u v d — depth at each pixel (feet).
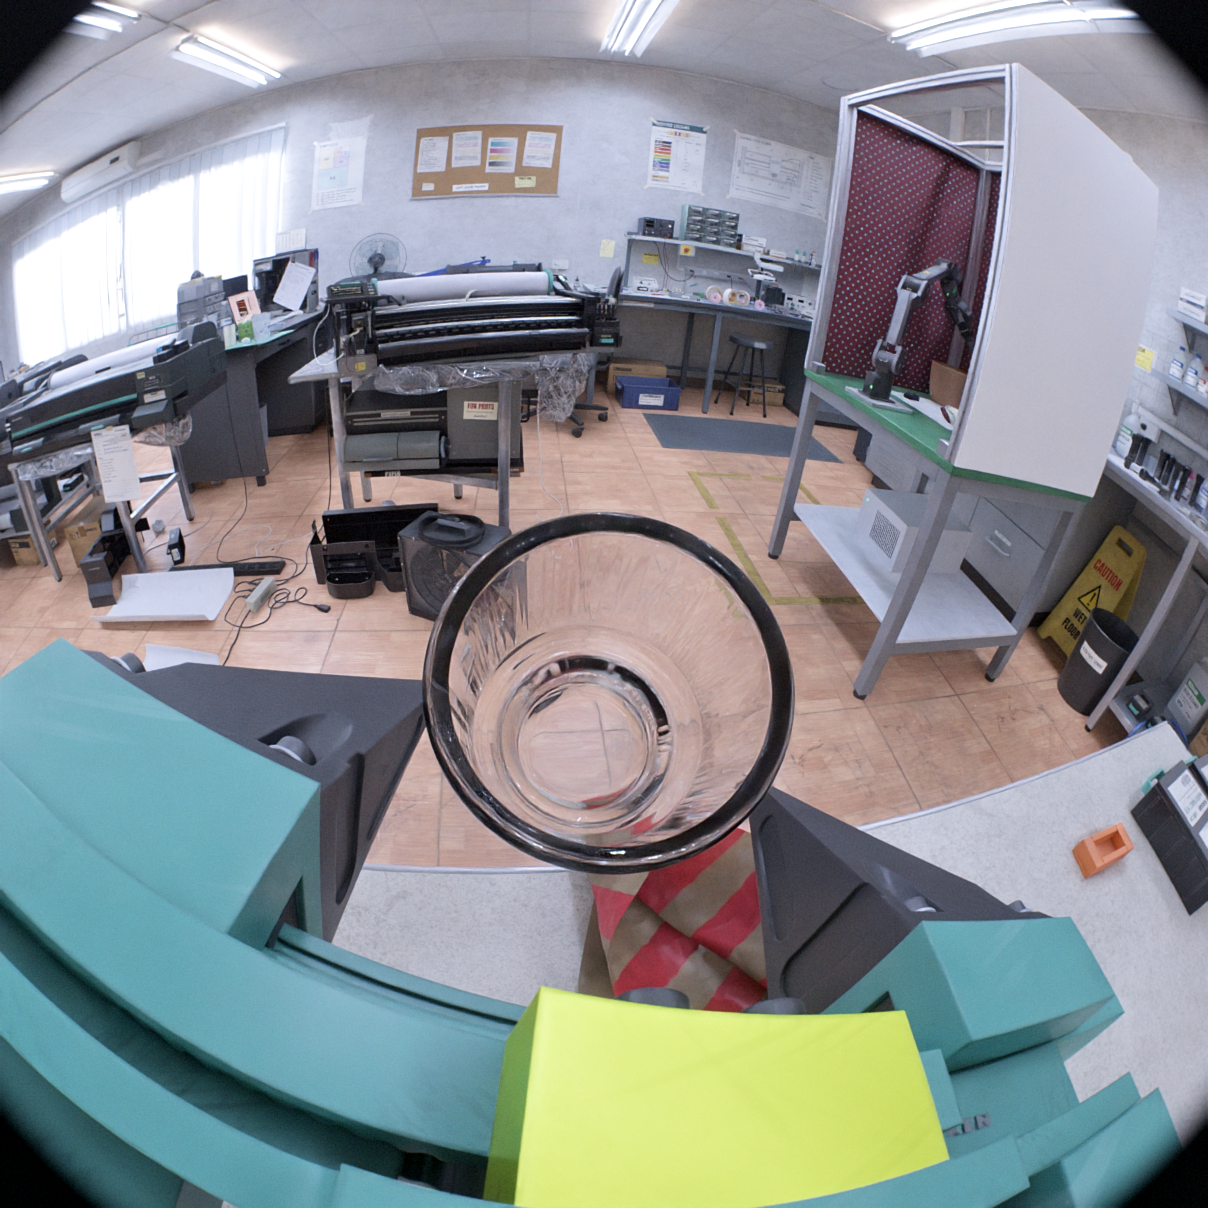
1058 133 1.838
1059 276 2.625
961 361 5.703
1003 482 3.762
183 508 7.277
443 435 5.740
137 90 3.919
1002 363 3.094
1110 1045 0.500
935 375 5.500
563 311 5.605
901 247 4.907
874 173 4.331
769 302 12.235
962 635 4.876
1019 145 1.995
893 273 5.117
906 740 4.740
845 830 0.318
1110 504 5.252
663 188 10.893
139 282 9.197
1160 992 0.545
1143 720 4.138
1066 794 1.118
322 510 7.365
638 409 12.053
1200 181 2.033
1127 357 3.023
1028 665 5.792
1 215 5.045
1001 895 0.901
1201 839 0.743
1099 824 1.018
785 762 4.499
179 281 9.695
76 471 7.841
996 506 6.441
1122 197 2.051
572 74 8.681
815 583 6.825
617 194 10.910
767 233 11.770
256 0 2.923
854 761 4.524
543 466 8.982
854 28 4.604
